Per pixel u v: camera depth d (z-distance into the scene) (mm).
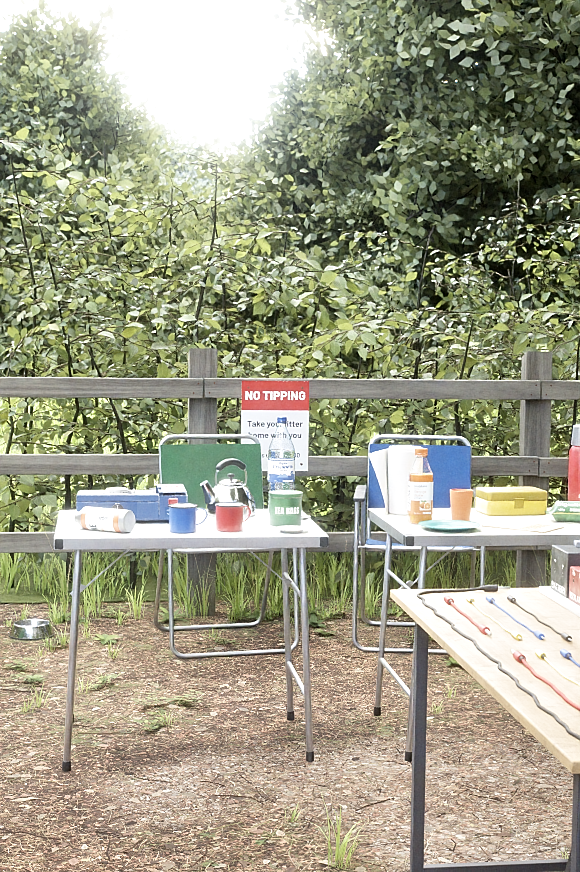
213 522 4456
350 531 7027
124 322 7485
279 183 21559
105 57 22552
